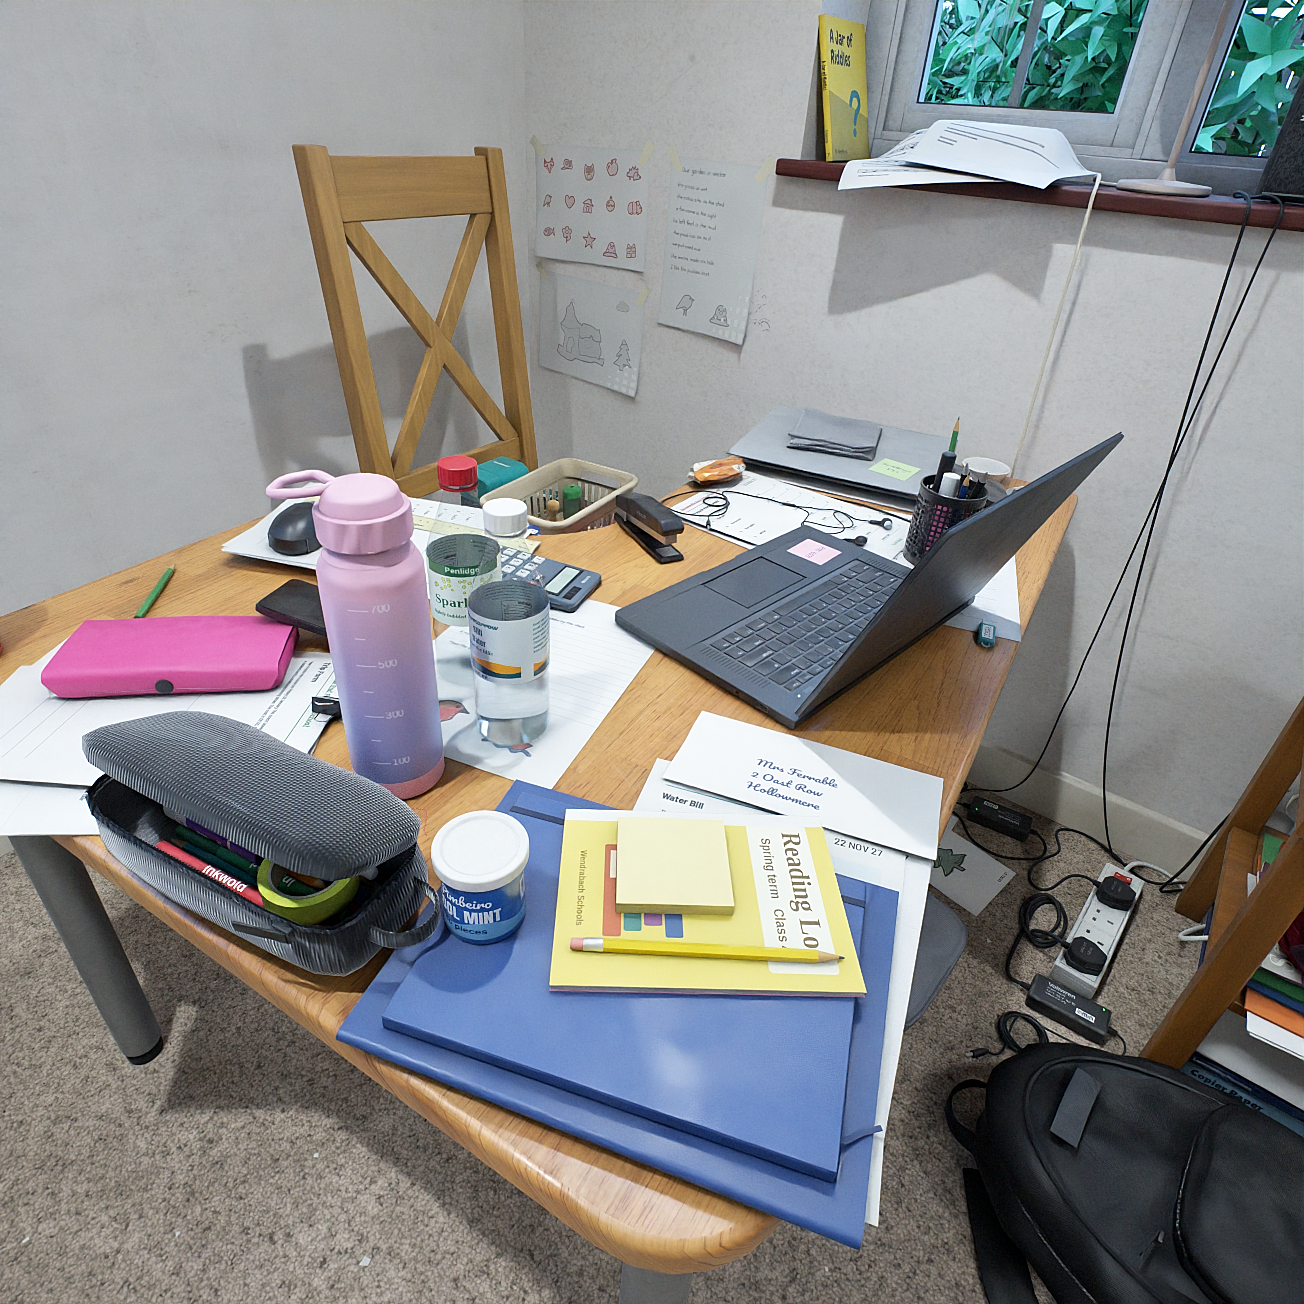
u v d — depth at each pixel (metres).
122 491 1.323
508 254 1.453
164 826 0.599
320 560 0.549
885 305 1.398
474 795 0.656
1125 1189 0.898
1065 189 1.156
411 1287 0.907
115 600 0.867
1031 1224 0.913
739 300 1.552
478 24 1.517
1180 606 1.313
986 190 1.214
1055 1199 0.896
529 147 1.700
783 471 1.293
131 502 1.340
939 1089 1.130
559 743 0.715
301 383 1.501
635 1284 0.539
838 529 1.112
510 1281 0.917
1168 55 1.182
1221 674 1.317
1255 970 0.992
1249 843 1.264
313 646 0.818
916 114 1.412
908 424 1.458
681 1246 0.405
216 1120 1.041
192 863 0.546
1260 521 1.202
